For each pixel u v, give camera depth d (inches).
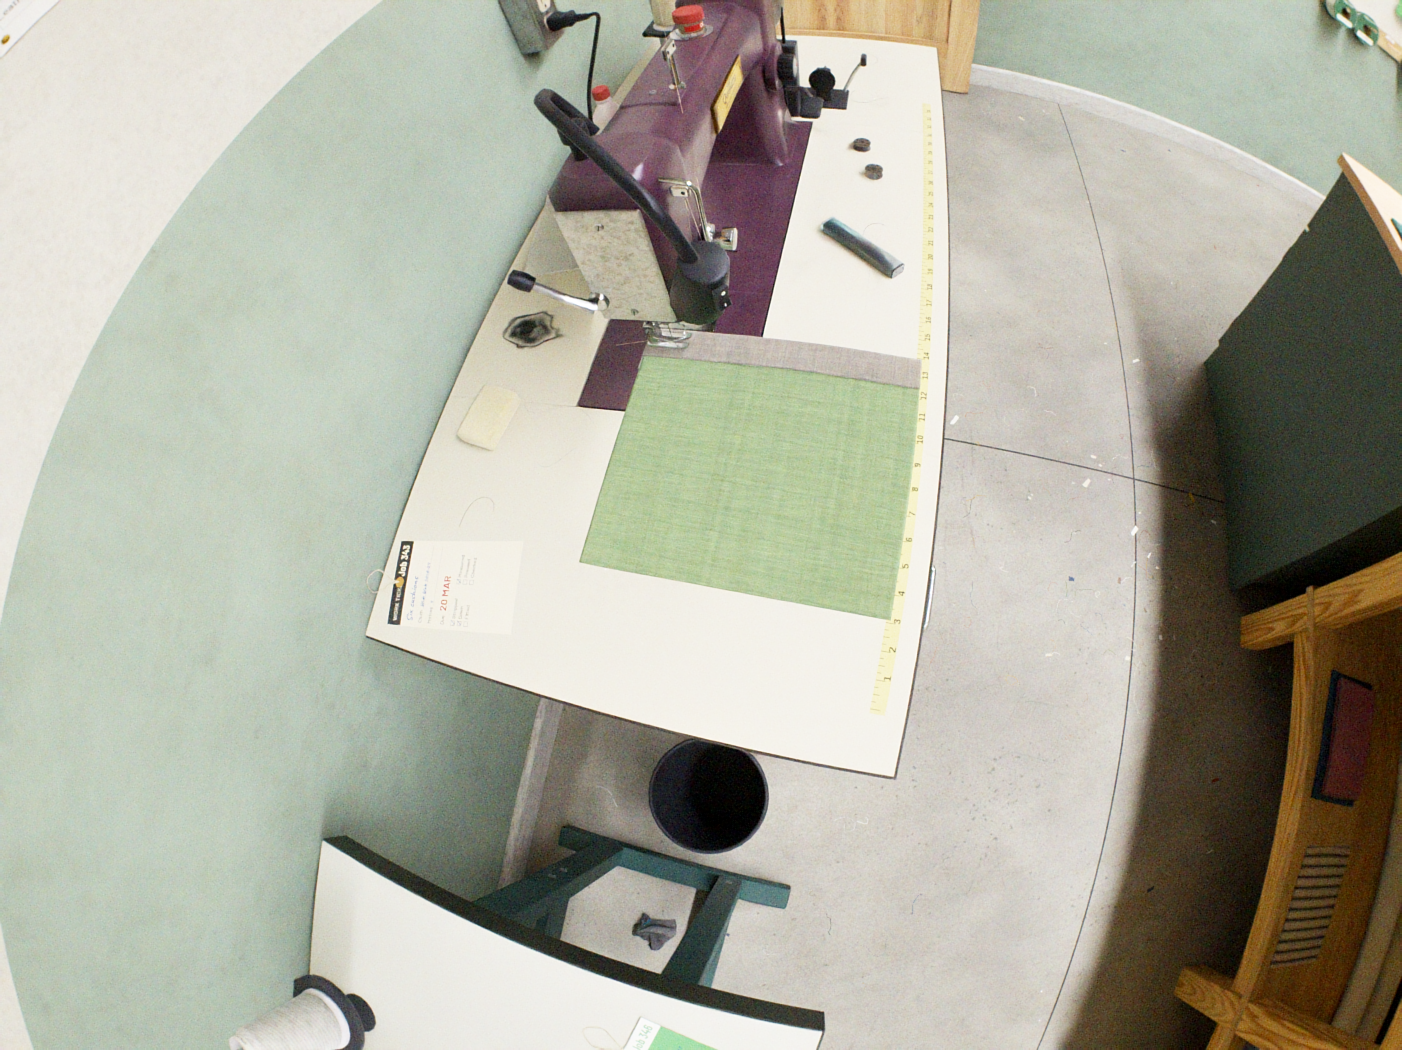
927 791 43.62
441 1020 16.91
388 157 20.18
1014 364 53.77
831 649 19.50
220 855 16.61
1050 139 64.11
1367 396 23.32
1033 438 51.15
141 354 12.09
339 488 23.10
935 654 46.96
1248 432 41.40
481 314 30.68
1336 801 24.95
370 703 26.88
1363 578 24.66
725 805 45.52
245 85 11.69
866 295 23.65
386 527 26.72
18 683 8.32
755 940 41.87
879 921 40.79
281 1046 10.23
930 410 21.55
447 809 34.79
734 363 23.41
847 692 18.97
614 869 45.49
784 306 24.07
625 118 15.94
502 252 30.93
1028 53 60.74
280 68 12.70
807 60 30.87
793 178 26.71
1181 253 55.08
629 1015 16.40
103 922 9.77
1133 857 37.92
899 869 41.97
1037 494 49.49
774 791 45.71
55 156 5.98
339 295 20.39
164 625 14.65
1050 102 67.19
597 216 14.99
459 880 36.59
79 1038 5.94
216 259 13.93
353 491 24.02
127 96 7.42
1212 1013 25.08
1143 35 47.28
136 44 6.50
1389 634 27.44
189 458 15.05
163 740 14.43
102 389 10.89
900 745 18.18
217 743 17.12
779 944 41.46
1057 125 65.08
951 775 43.67
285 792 20.87
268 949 18.36
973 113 67.51
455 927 18.20
